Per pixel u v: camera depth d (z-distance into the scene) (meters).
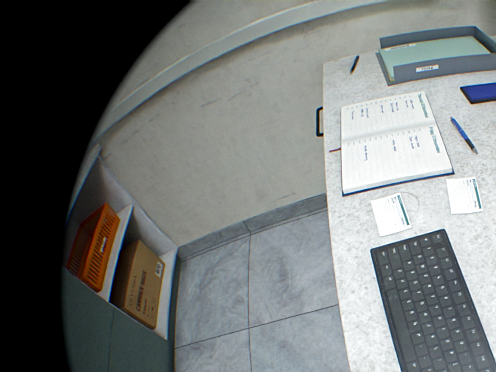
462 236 0.576
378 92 0.791
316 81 0.990
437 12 0.865
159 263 1.281
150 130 0.821
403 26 0.890
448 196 0.616
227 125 0.995
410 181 0.632
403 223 0.588
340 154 0.682
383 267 0.536
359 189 0.624
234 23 0.656
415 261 0.536
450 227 0.585
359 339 0.502
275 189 1.373
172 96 0.764
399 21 0.868
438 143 0.660
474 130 0.701
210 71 0.768
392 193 0.624
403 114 0.712
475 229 0.582
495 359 0.484
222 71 0.793
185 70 0.681
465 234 0.578
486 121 0.716
